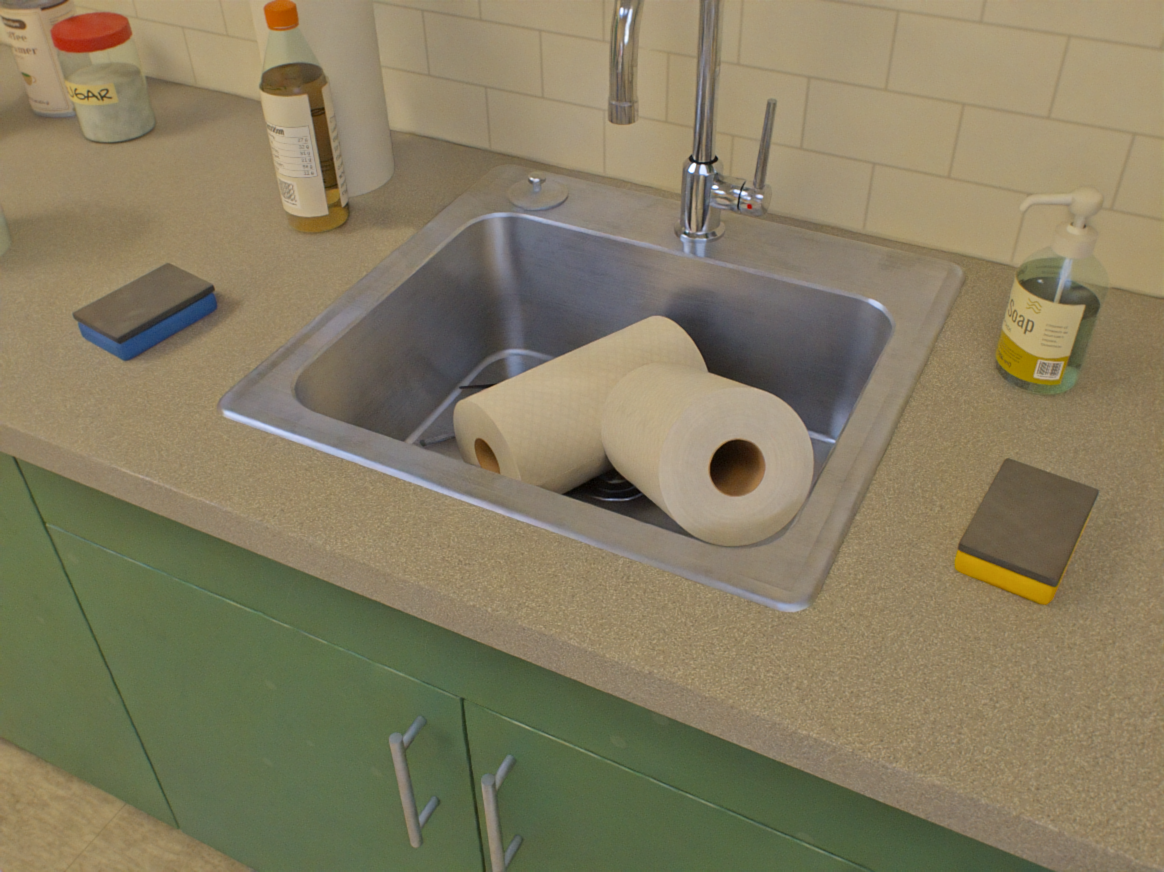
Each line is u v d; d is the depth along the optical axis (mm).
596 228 1217
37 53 1408
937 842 801
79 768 1571
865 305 1109
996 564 807
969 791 697
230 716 1233
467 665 949
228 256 1192
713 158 1149
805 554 848
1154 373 1010
